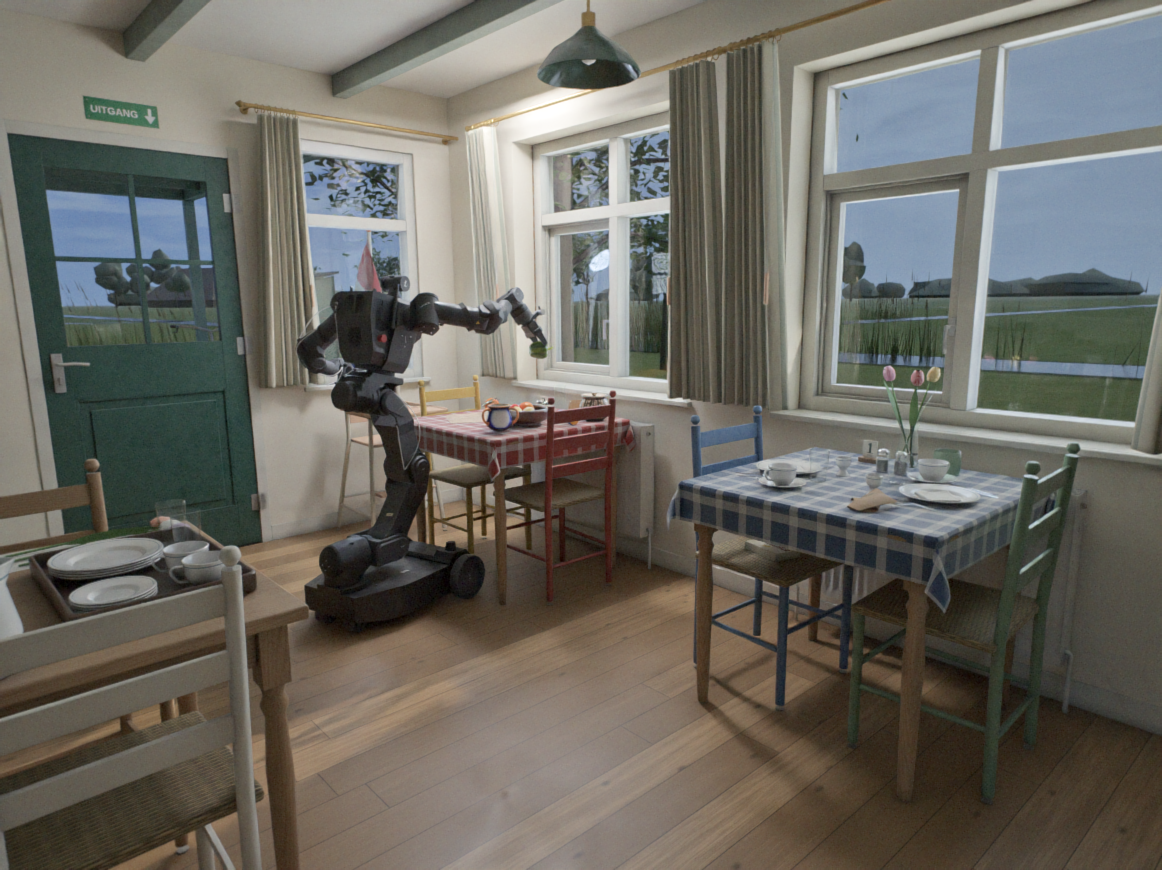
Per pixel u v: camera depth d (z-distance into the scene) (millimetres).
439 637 3030
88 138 3484
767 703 2514
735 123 2976
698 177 3157
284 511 4318
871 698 2542
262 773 2173
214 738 1298
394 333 3097
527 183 4359
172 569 1492
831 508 2081
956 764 2184
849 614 2664
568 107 3881
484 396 4775
